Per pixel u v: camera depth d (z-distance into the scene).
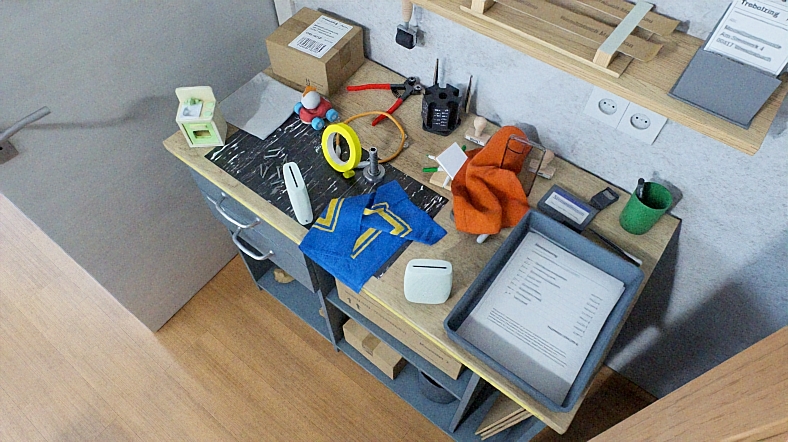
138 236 1.526
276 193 1.132
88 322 1.861
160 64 1.291
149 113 1.338
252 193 1.133
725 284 1.164
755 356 0.225
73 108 1.157
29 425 1.656
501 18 0.851
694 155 0.992
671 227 1.091
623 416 1.690
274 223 1.091
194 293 1.913
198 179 1.320
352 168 1.137
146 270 1.629
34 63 1.040
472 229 1.047
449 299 0.990
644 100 0.759
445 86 1.305
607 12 0.822
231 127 1.248
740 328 1.228
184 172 1.553
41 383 1.734
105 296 1.921
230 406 1.696
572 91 1.070
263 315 1.883
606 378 1.762
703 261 1.159
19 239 2.062
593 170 1.182
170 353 1.798
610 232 1.083
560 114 1.131
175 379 1.746
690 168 1.017
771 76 0.656
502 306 0.973
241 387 1.732
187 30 1.308
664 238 1.075
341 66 1.295
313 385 1.739
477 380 1.103
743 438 0.196
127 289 1.600
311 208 1.056
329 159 1.166
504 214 1.084
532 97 1.149
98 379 1.743
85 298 1.916
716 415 0.226
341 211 1.088
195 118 1.131
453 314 0.916
